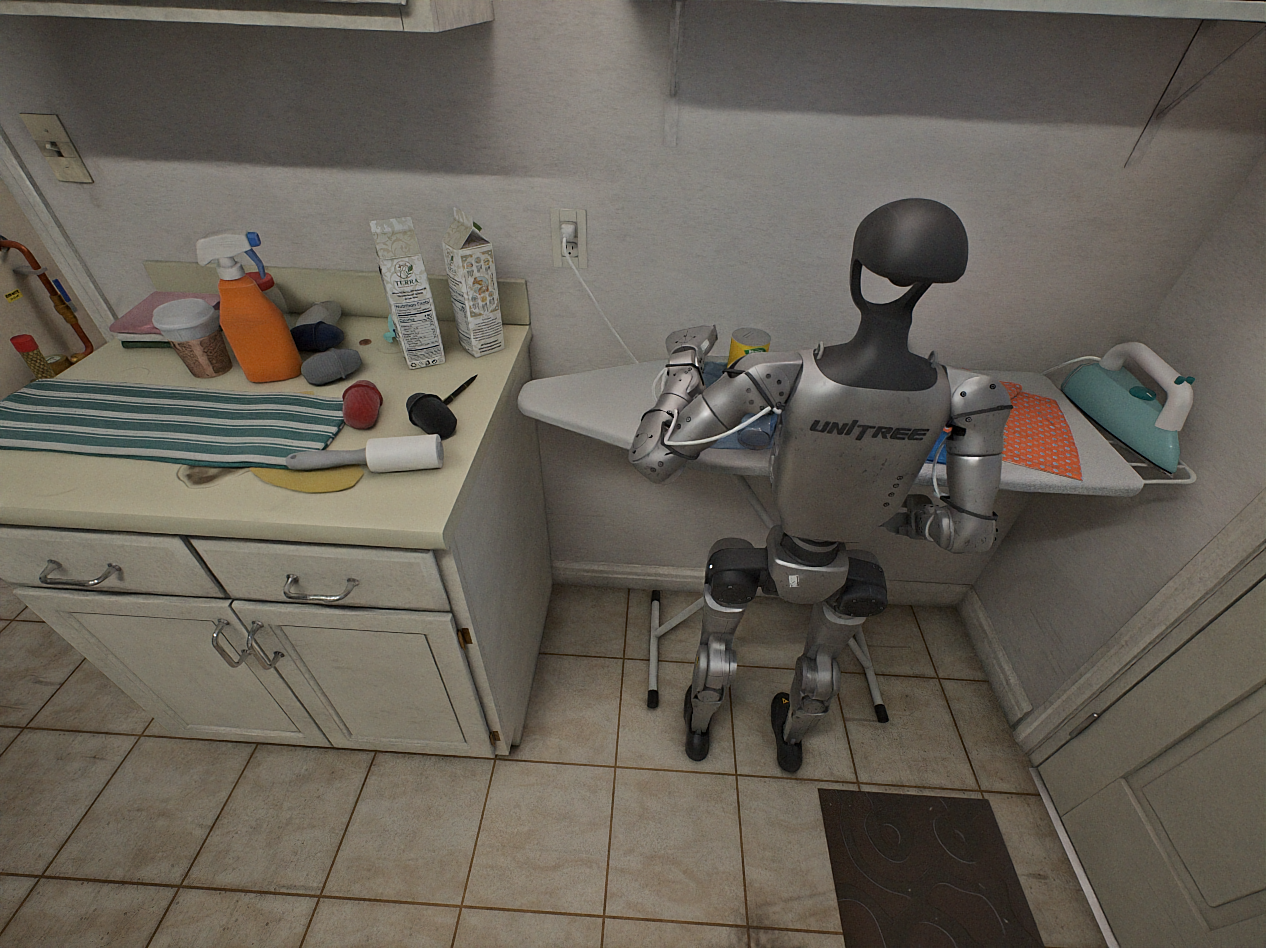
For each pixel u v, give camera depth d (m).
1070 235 1.091
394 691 1.132
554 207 1.105
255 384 1.046
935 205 0.612
